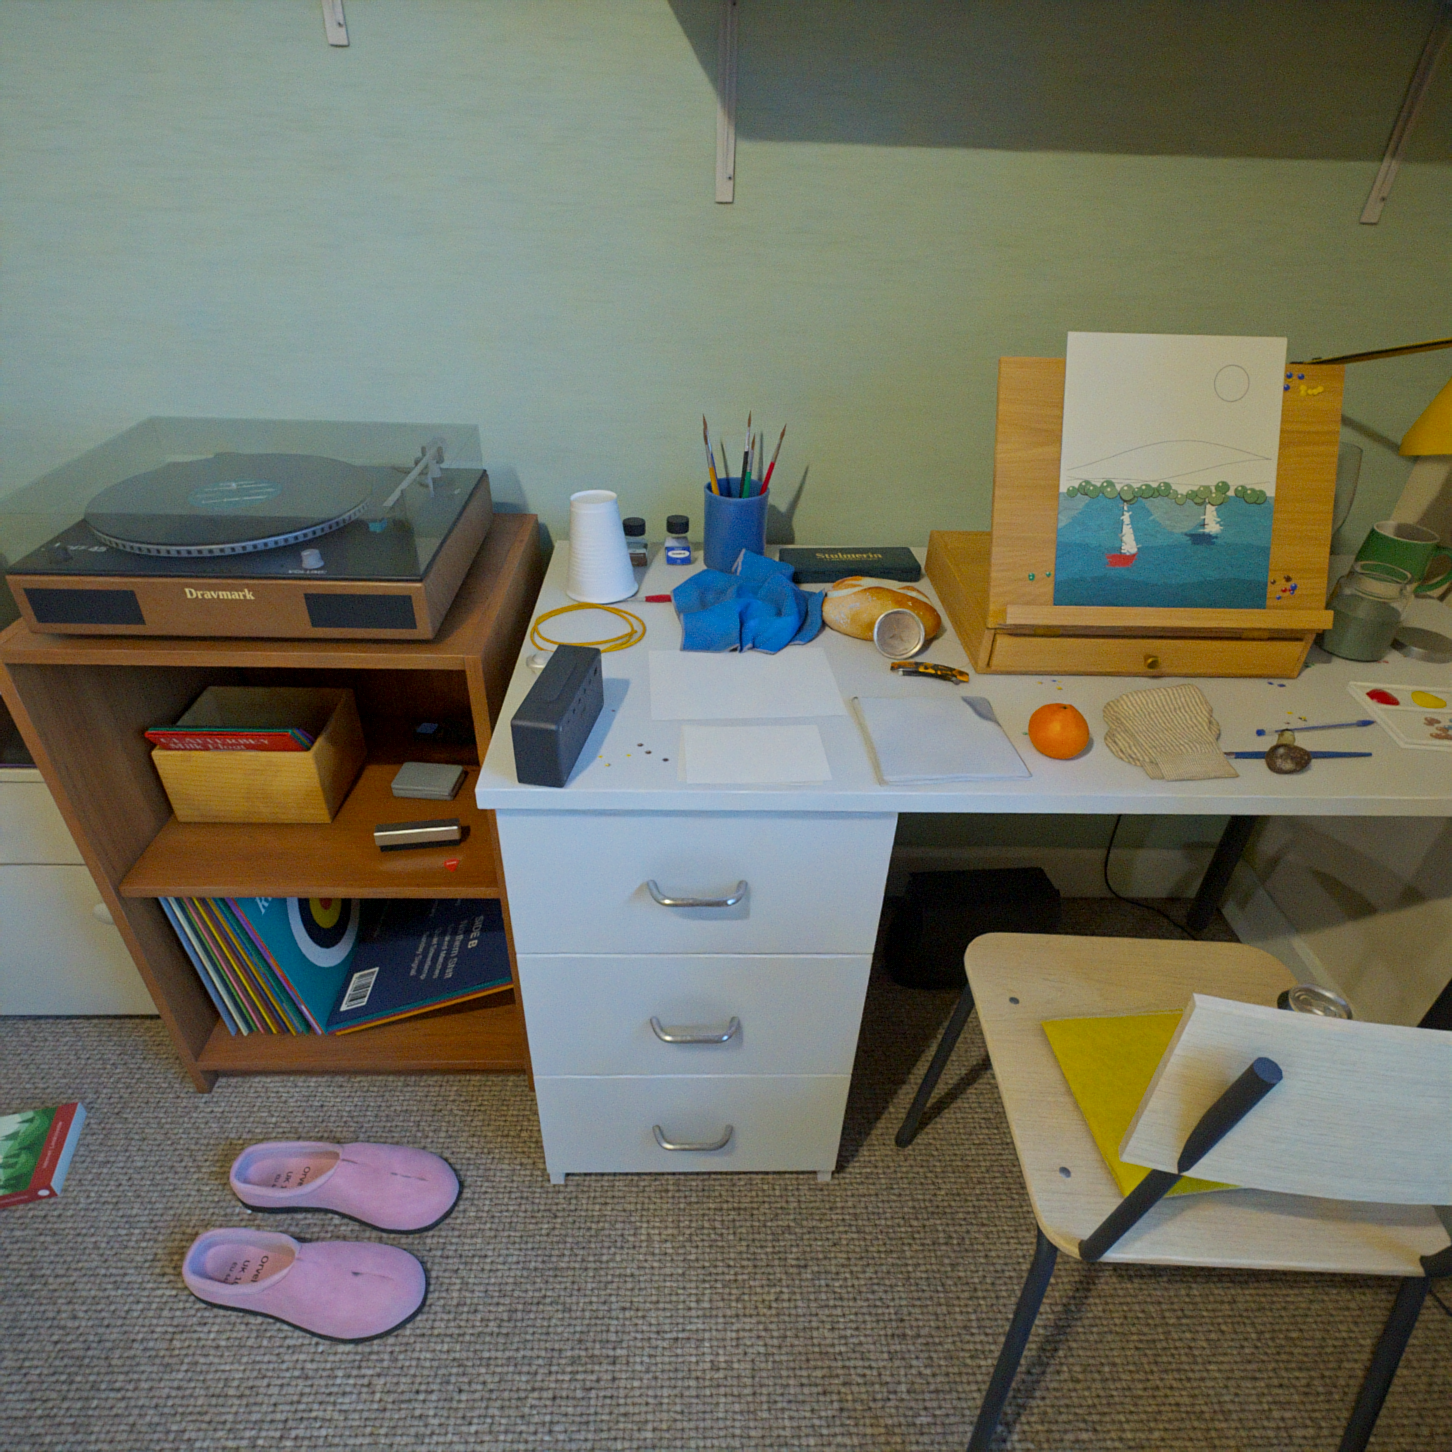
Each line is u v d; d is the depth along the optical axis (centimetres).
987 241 115.4
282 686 145.2
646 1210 125.9
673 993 103.4
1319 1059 55.7
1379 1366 88.1
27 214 111.1
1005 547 99.1
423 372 122.5
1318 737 96.1
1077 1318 116.3
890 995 158.2
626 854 91.3
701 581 119.6
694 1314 115.2
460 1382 108.3
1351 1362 113.2
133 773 118.3
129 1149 130.9
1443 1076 55.2
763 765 88.4
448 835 121.8
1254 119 108.9
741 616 111.0
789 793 85.5
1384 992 138.1
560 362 122.2
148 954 122.1
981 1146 135.4
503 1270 118.9
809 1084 113.8
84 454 127.5
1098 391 97.4
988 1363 111.8
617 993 103.2
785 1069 112.0
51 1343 110.5
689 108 106.7
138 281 115.5
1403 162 111.8
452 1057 136.3
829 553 126.7
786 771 87.7
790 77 105.3
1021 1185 130.6
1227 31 104.0
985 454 130.8
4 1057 142.7
